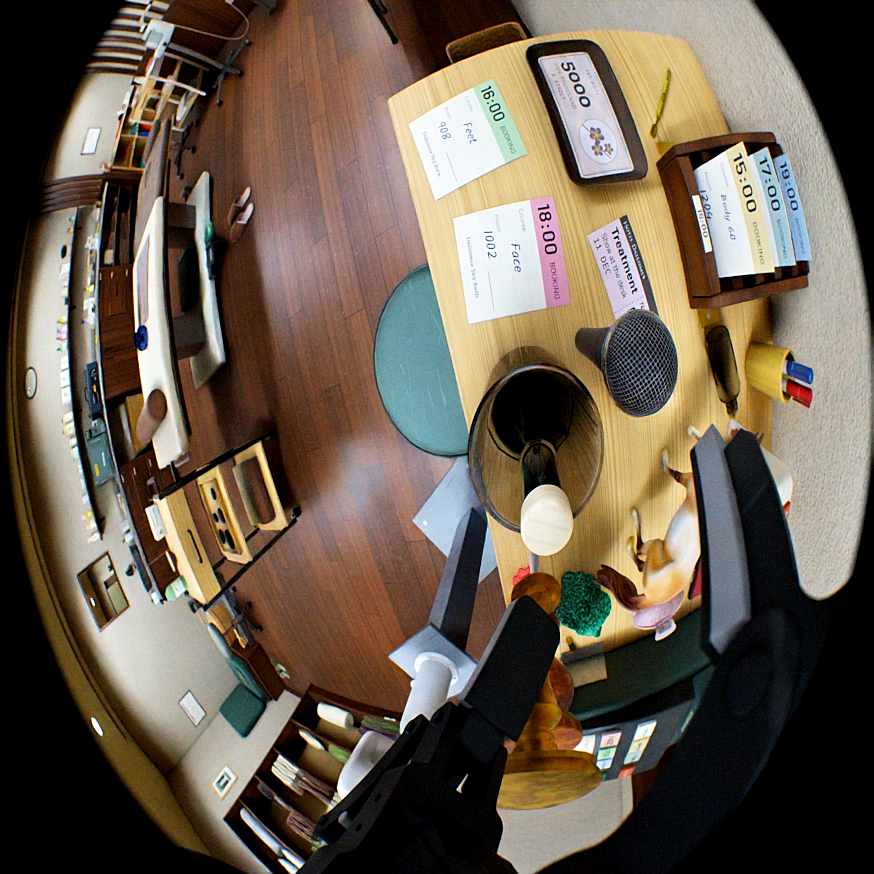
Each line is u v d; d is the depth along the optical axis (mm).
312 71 1046
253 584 1981
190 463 2004
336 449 1372
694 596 273
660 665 255
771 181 81
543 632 78
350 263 1181
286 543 1659
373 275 1163
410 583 1403
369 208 1114
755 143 89
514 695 63
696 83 157
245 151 1247
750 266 133
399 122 298
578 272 279
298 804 1019
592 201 258
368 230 1133
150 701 876
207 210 1332
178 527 757
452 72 267
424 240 321
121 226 1412
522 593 237
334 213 1161
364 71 989
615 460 300
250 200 1288
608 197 251
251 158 1242
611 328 148
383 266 1144
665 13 137
